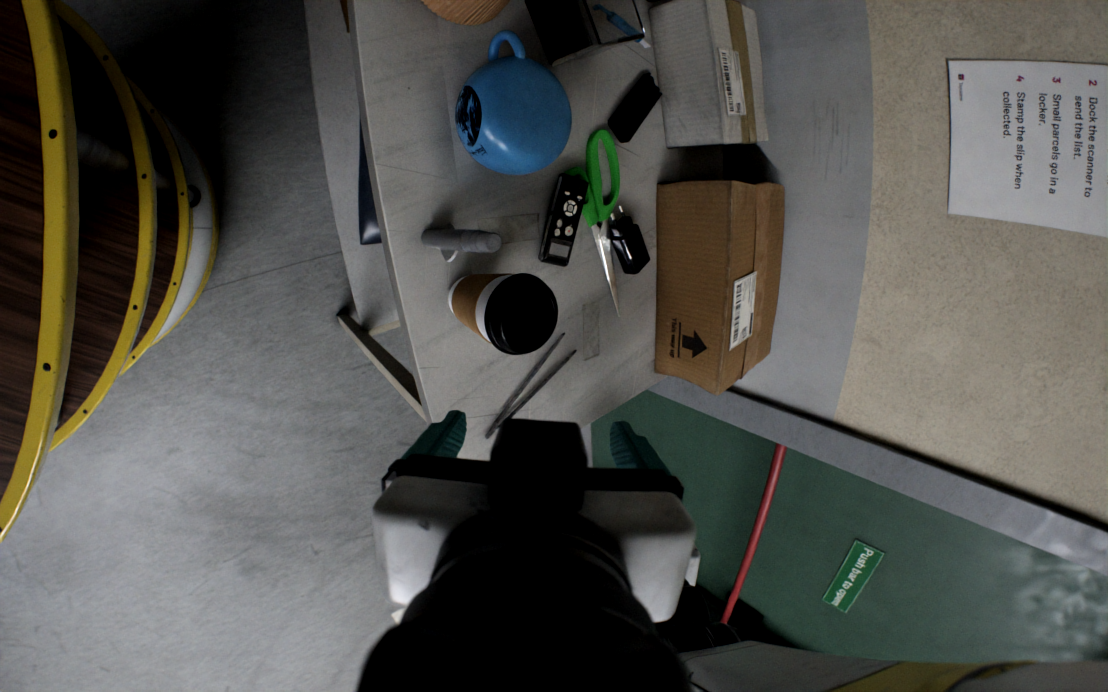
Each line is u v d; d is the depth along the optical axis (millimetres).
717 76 405
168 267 472
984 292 361
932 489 463
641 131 476
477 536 101
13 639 461
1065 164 226
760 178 589
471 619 77
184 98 660
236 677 1023
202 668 931
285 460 1059
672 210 507
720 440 1087
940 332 427
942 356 431
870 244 481
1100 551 224
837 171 484
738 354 545
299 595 1161
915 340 461
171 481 838
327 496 1170
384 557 119
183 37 602
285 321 982
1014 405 349
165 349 784
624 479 152
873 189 450
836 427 601
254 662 1069
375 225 811
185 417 846
